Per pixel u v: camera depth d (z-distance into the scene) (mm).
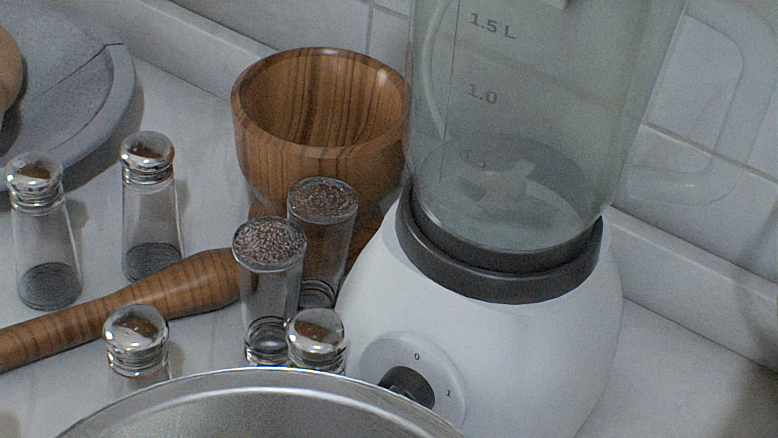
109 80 888
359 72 826
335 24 890
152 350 634
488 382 659
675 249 807
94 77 904
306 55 821
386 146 755
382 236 678
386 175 779
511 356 653
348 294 702
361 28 878
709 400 788
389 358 679
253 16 934
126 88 879
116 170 901
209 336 786
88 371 754
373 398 625
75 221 855
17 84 892
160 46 986
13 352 732
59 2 1030
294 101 840
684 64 742
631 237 817
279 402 627
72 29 939
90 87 898
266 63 807
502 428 674
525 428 676
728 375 806
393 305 674
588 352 689
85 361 760
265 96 818
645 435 760
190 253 843
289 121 846
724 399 790
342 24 886
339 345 646
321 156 740
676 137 778
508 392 660
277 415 630
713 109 749
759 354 811
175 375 759
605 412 772
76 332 749
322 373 630
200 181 901
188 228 861
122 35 1006
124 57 907
